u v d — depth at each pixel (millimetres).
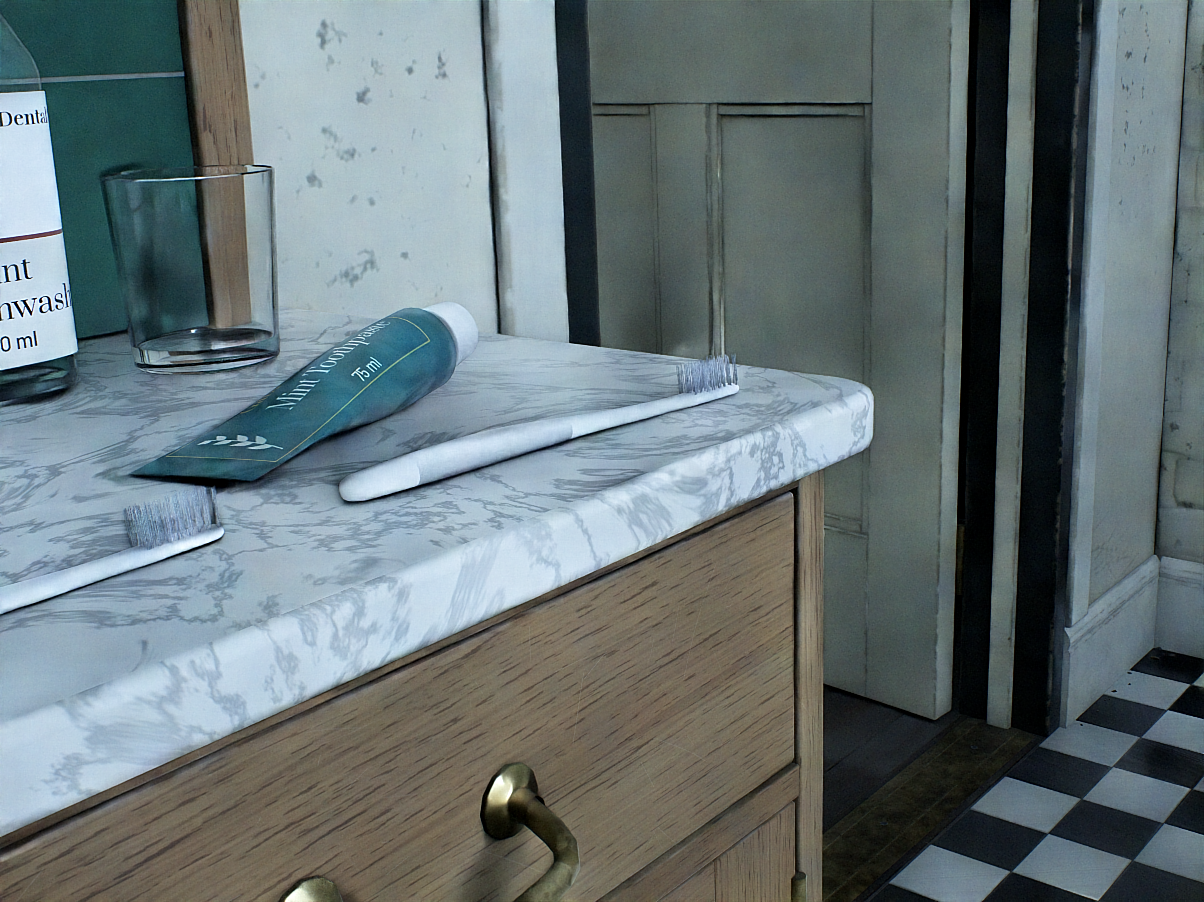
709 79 2036
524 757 479
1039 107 1759
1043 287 1808
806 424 540
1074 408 1855
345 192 895
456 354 595
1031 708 1950
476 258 991
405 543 414
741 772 587
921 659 1987
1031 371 1843
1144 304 2020
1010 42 1752
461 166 968
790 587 597
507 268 1000
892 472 1956
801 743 621
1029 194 1783
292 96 854
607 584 501
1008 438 1871
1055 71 1737
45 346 611
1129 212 1928
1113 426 1991
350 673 379
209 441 509
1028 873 1632
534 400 580
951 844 1698
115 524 442
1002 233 1827
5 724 308
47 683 328
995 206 1824
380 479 453
